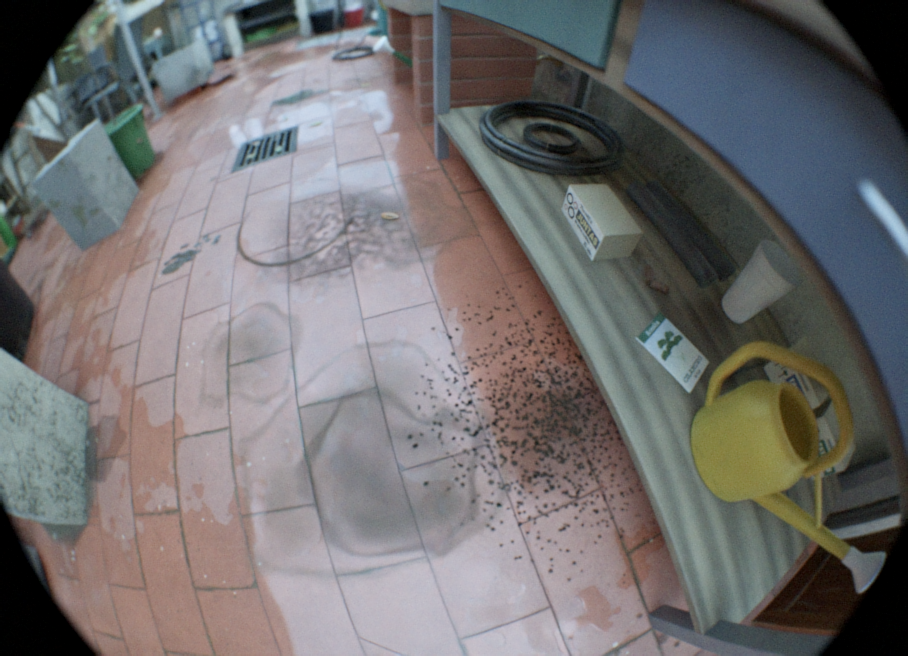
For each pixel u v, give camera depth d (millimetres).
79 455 391
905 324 64
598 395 557
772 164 132
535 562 416
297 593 370
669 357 426
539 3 263
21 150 891
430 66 834
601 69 254
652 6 150
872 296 86
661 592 372
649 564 401
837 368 357
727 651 175
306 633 335
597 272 504
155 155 1076
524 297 658
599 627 352
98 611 227
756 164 144
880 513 197
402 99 1160
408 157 910
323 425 515
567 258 516
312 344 590
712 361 427
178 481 434
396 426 522
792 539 269
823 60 61
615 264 515
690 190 639
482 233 746
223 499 432
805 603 213
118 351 554
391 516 449
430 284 669
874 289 84
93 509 355
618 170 673
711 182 571
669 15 142
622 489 472
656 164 713
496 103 1014
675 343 438
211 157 981
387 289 658
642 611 358
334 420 521
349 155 920
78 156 508
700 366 419
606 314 463
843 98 63
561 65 832
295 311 626
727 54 122
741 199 510
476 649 341
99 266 701
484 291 662
